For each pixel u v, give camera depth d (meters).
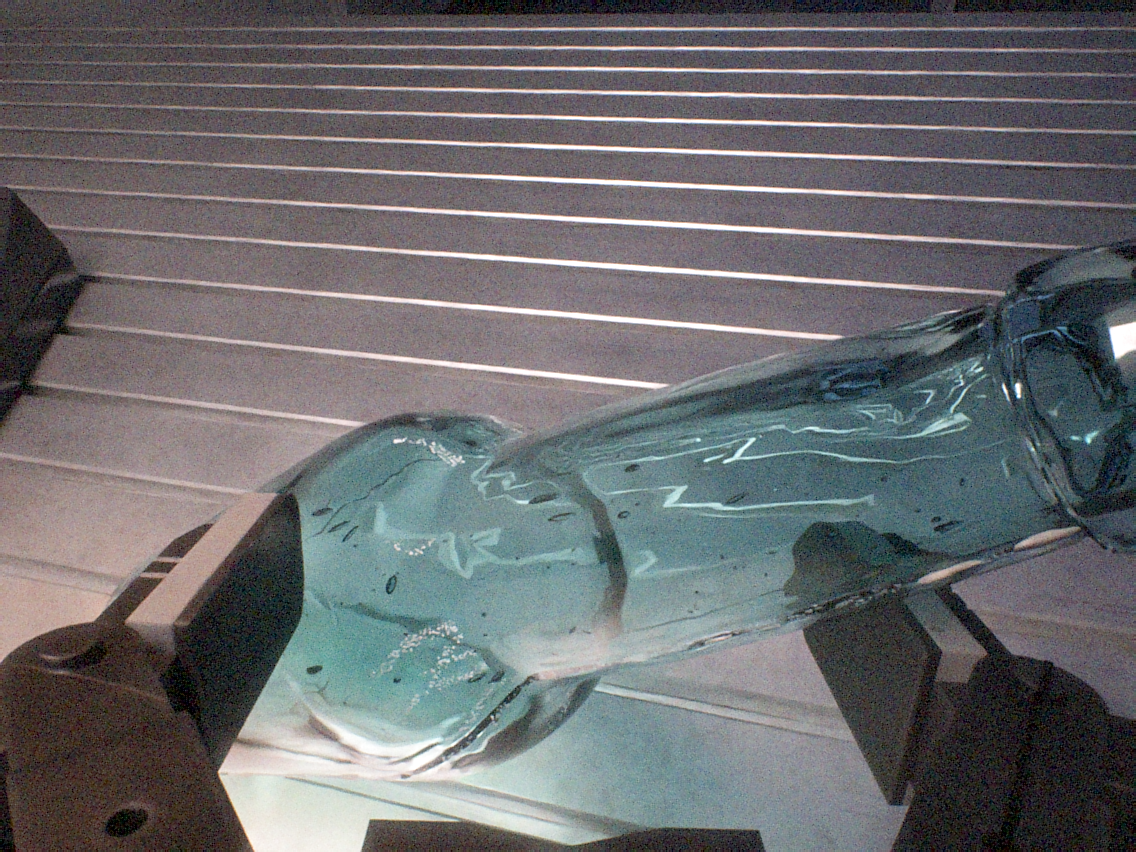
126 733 0.060
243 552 0.098
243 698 0.100
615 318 0.405
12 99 0.712
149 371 0.404
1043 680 0.077
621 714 0.253
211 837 0.051
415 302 0.431
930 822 0.055
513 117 0.598
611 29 0.721
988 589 0.275
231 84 0.695
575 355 0.385
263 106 0.651
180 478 0.346
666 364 0.375
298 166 0.564
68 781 0.055
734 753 0.241
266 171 0.572
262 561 0.105
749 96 0.591
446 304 0.427
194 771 0.056
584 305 0.415
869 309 0.393
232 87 0.695
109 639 0.078
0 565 0.335
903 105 0.556
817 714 0.252
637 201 0.489
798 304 0.400
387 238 0.481
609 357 0.382
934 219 0.447
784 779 0.235
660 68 0.641
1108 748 0.078
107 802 0.053
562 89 0.626
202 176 0.565
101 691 0.071
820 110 0.561
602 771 0.241
